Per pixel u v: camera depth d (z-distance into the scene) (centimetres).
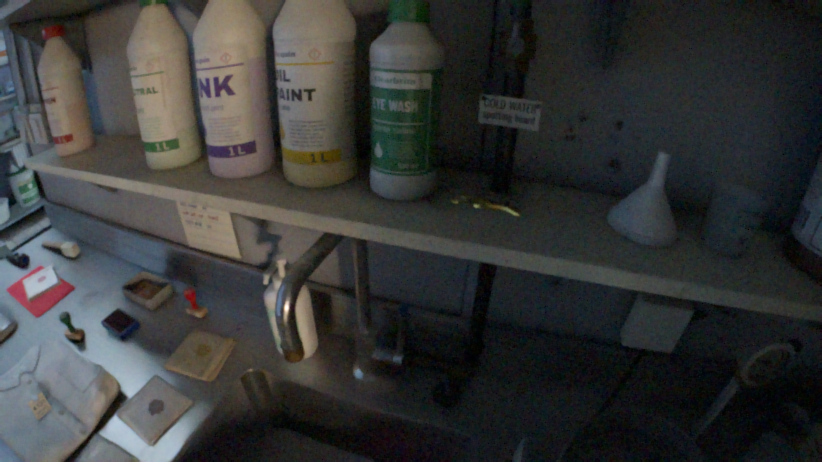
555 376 57.8
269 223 61.8
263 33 37.8
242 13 34.8
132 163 48.0
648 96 36.7
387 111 34.3
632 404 54.3
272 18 44.3
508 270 53.0
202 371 55.4
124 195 72.3
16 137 220.6
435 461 58.0
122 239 77.7
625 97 37.6
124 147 55.4
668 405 53.2
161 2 36.6
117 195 73.4
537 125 36.2
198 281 73.9
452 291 57.6
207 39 34.0
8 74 225.2
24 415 39.2
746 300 26.7
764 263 30.8
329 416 59.9
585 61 37.2
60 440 37.1
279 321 32.0
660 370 51.4
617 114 38.8
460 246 32.8
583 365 55.1
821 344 41.7
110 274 76.5
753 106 32.6
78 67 49.4
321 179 40.1
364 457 64.4
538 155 44.1
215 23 33.6
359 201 38.3
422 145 36.1
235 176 42.3
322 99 36.0
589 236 34.1
